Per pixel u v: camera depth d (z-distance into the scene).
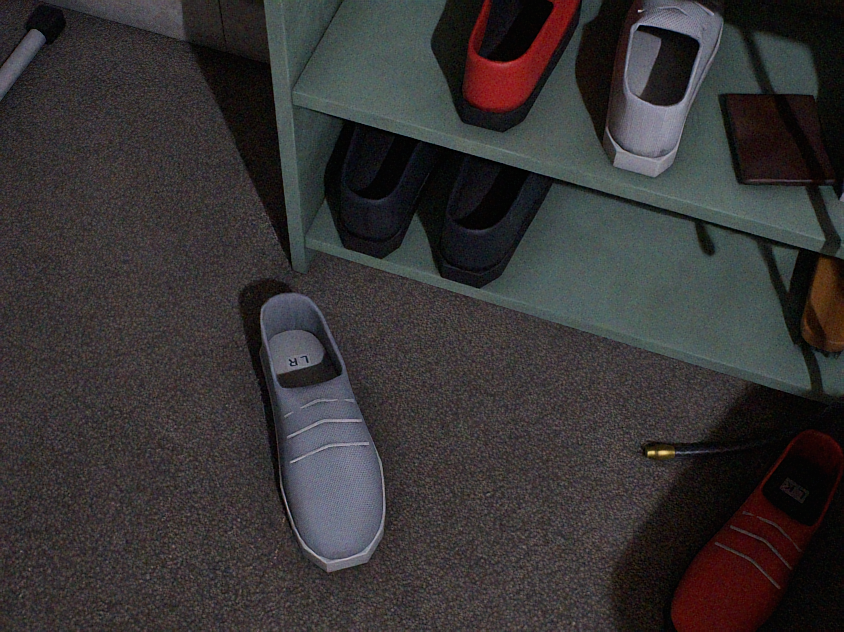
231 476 1.158
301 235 1.237
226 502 1.142
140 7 1.471
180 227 1.329
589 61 1.089
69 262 1.297
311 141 1.164
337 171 1.293
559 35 1.056
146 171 1.373
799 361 1.174
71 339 1.241
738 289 1.221
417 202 1.257
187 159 1.386
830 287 1.179
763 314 1.204
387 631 1.076
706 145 1.035
